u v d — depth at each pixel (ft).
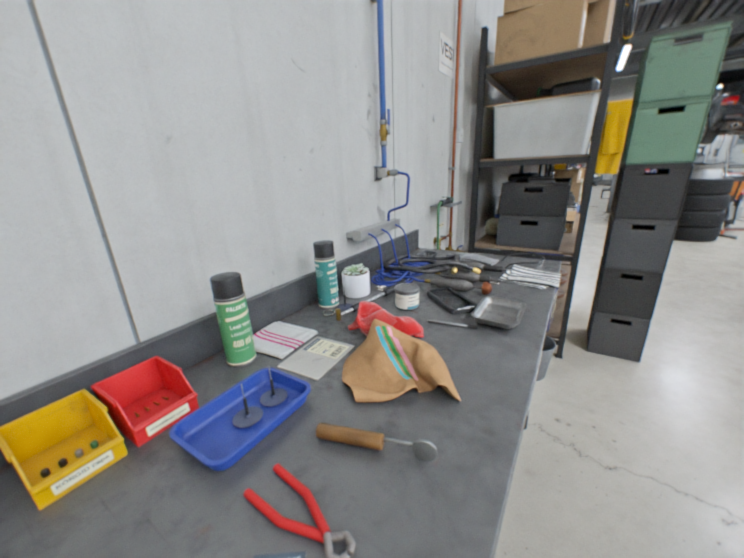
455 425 1.776
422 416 1.851
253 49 2.634
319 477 1.509
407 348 2.168
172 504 1.415
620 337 7.132
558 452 4.999
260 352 2.590
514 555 3.712
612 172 16.046
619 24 5.287
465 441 1.671
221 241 2.634
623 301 6.904
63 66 1.717
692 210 16.357
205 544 1.255
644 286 6.632
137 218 2.107
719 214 15.985
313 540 1.252
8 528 1.346
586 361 7.223
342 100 3.648
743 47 36.804
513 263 4.222
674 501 4.216
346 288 3.601
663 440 5.128
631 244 6.538
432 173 6.118
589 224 22.468
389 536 1.255
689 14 29.246
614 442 5.131
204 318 2.477
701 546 3.719
